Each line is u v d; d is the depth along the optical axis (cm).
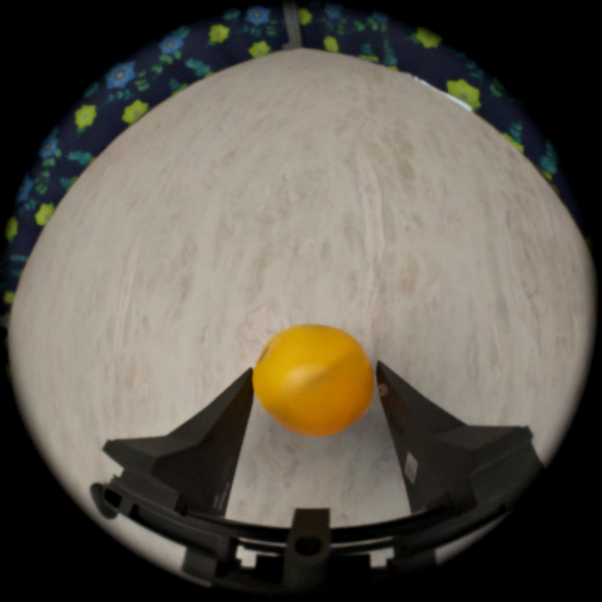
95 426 15.6
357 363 9.5
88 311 19.3
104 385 16.7
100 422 15.7
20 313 25.2
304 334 10.2
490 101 16.3
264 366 9.8
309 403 8.5
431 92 23.1
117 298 18.8
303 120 22.0
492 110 17.5
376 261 16.4
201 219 19.5
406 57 21.6
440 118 20.6
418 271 15.8
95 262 21.0
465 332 14.1
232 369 15.7
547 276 13.5
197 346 16.5
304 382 8.7
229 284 17.4
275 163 20.2
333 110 22.1
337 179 18.7
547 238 14.4
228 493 7.1
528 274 14.1
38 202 24.9
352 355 9.6
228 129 23.4
